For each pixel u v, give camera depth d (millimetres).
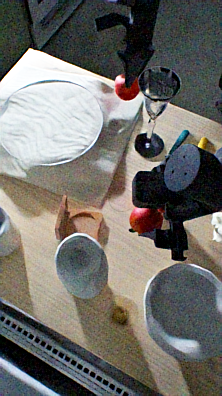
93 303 614
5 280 633
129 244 662
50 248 659
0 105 791
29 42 1783
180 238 483
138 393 583
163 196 428
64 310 609
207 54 1907
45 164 718
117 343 584
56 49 1931
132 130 778
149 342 585
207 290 561
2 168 725
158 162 744
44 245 662
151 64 1875
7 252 634
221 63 1876
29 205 700
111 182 715
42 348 613
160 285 558
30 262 647
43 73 855
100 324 598
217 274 635
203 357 510
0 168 727
